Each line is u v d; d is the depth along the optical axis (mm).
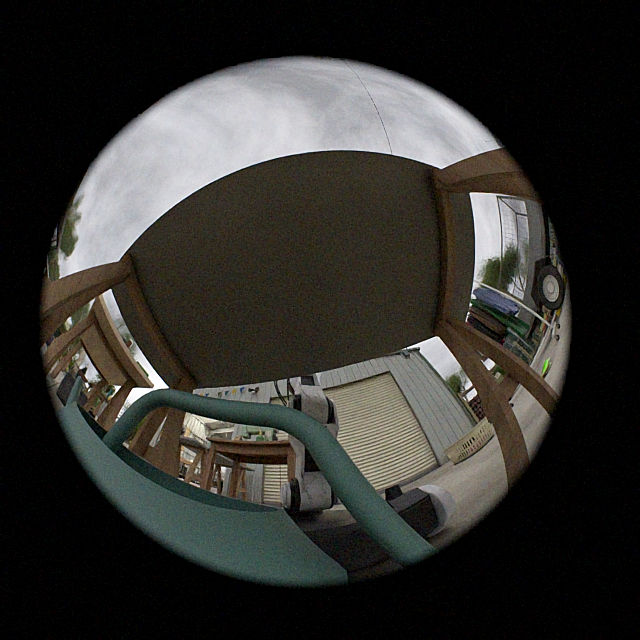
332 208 343
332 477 60
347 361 592
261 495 1513
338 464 65
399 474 1448
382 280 446
